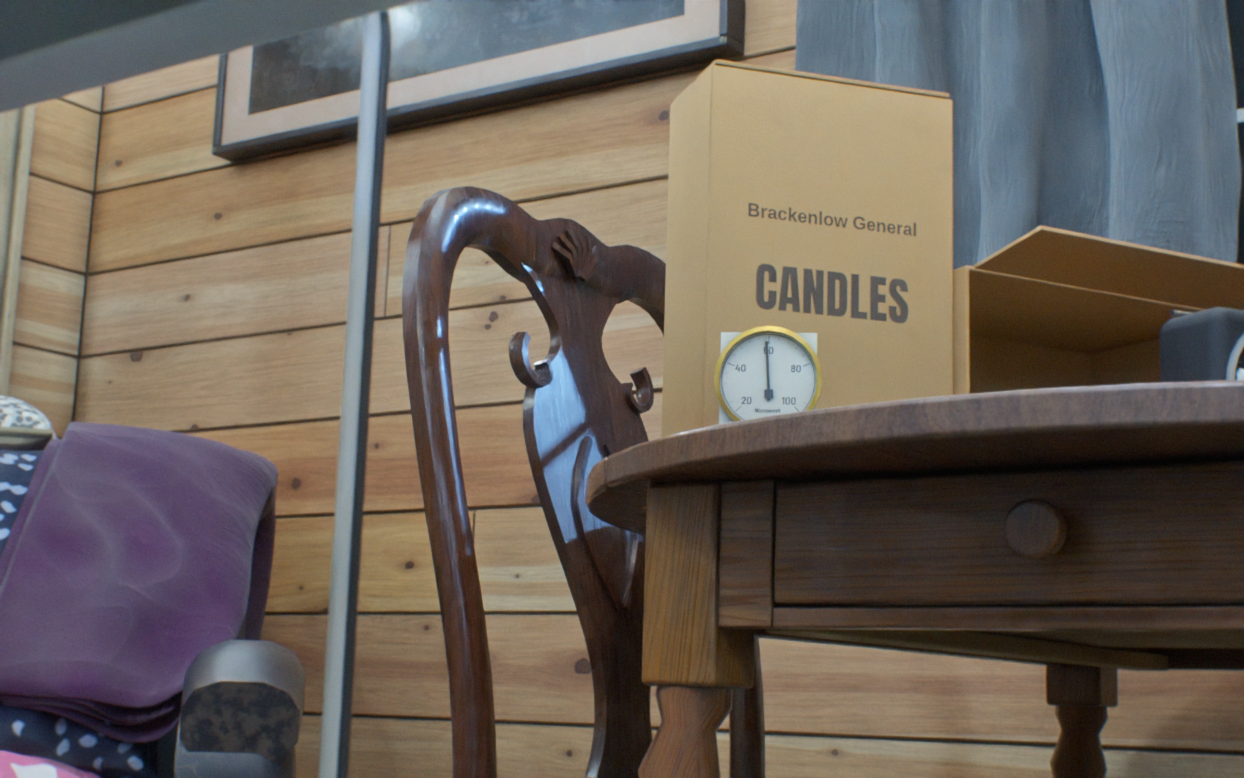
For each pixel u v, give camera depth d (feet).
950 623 3.153
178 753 4.962
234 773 4.971
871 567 3.250
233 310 8.785
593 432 4.834
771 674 6.704
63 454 6.051
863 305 3.839
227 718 4.969
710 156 3.788
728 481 3.472
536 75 7.735
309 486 8.273
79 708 5.547
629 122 7.550
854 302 3.832
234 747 4.988
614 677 4.585
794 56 7.121
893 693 6.405
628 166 7.513
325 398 8.313
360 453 1.896
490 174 7.956
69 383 9.353
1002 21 6.174
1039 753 6.056
